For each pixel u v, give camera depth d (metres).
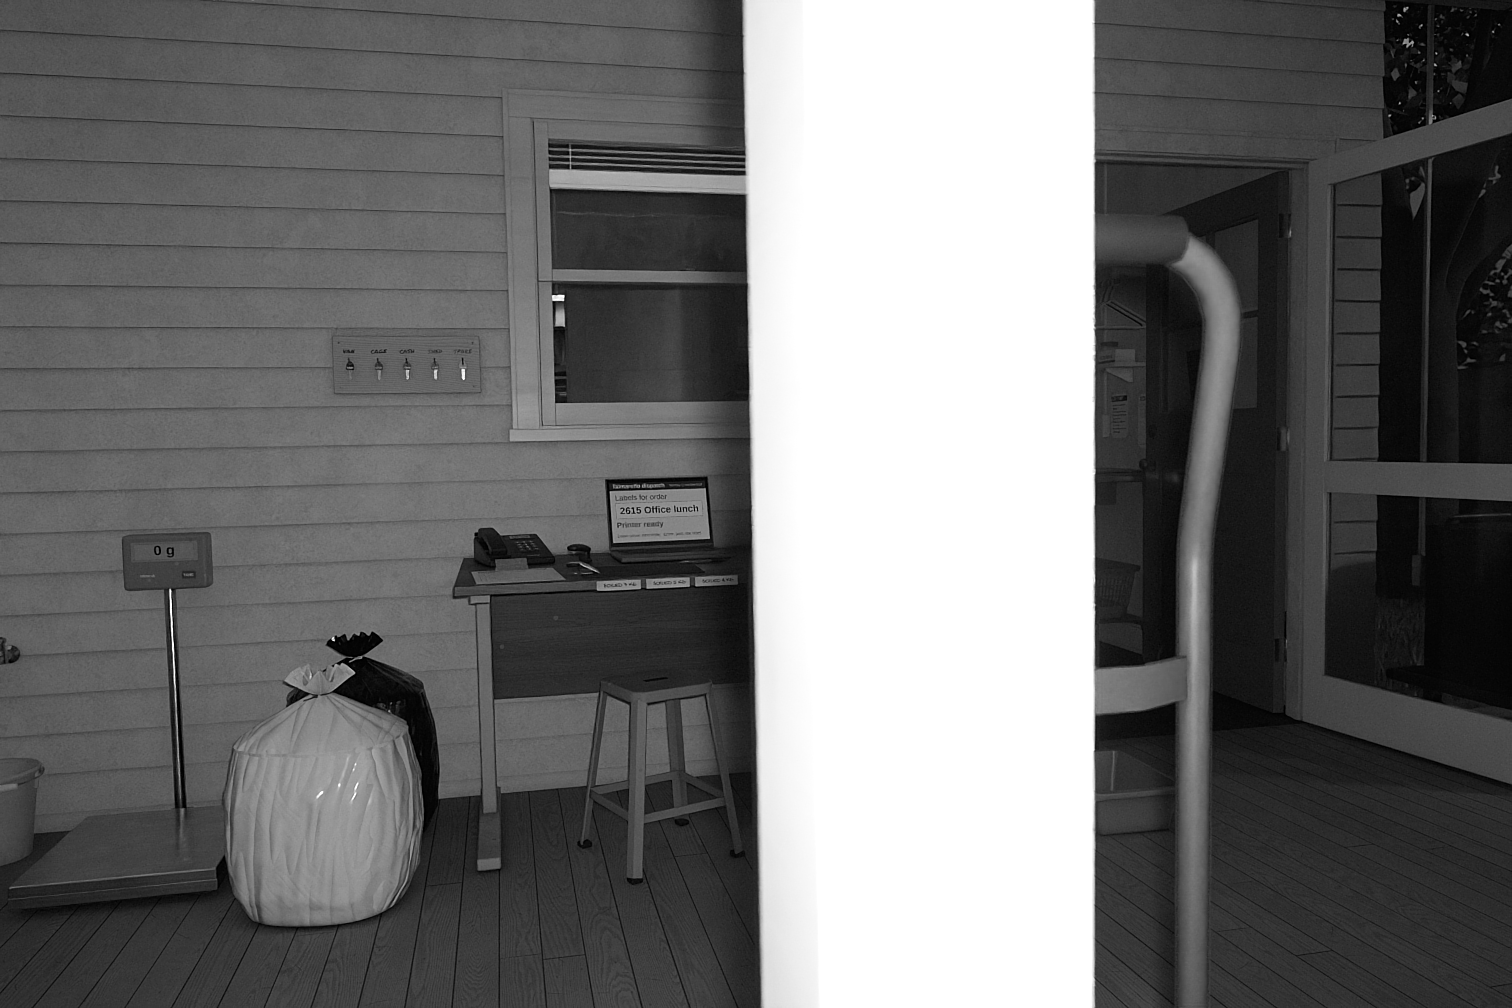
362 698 2.972
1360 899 2.573
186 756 3.259
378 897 2.543
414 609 3.385
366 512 3.335
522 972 2.293
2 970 2.344
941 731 0.374
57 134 3.100
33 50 3.075
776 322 0.406
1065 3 0.370
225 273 3.213
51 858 2.765
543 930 2.489
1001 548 0.376
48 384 3.129
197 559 3.130
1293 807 3.208
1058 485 0.379
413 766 2.674
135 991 2.242
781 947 0.430
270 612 3.295
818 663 0.368
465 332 3.377
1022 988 0.387
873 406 0.363
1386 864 2.776
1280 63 3.942
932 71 0.361
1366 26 4.015
